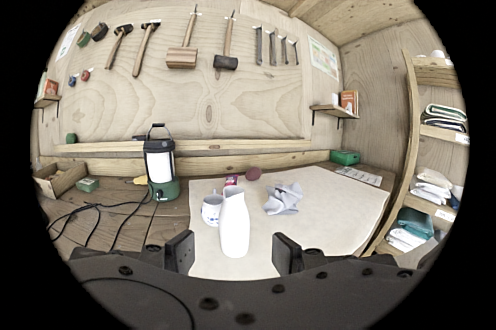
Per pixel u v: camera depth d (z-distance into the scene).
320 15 0.517
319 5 0.421
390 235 0.307
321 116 0.819
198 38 0.417
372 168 0.654
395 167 0.512
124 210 0.207
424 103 0.239
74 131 0.209
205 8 0.374
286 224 0.261
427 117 0.189
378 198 0.295
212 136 0.536
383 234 0.318
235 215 0.156
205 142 0.438
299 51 0.641
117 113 0.339
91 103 0.252
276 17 0.546
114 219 0.160
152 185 0.287
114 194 0.249
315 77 0.744
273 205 0.311
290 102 0.669
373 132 0.700
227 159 0.573
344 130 0.969
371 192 0.349
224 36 0.460
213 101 0.511
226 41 0.429
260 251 0.184
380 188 0.363
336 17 0.477
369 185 0.413
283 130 0.680
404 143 0.445
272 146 0.554
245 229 0.163
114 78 0.294
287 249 0.057
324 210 0.301
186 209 0.291
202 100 0.491
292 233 0.229
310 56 0.697
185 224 0.235
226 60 0.434
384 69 0.491
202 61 0.454
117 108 0.335
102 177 0.310
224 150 0.583
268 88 0.601
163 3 0.273
